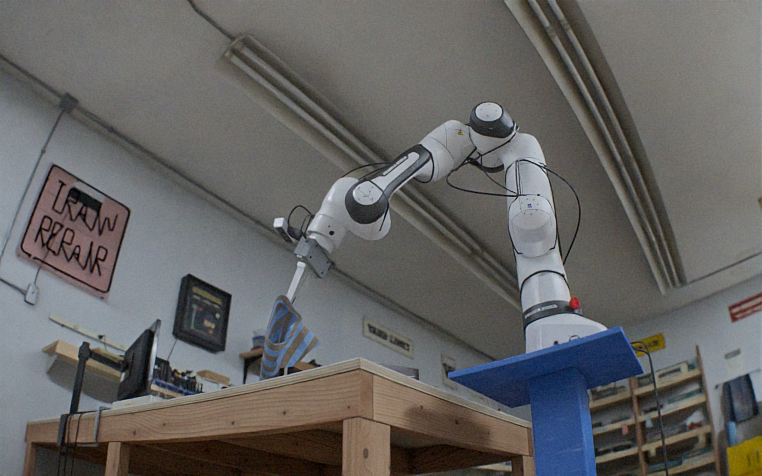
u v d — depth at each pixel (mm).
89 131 2918
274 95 2719
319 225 1265
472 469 4907
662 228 3746
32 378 2110
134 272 2883
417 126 2988
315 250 1239
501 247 4074
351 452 813
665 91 2635
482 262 4091
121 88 2692
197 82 2692
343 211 1289
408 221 3579
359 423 833
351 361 908
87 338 2469
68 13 2220
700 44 2311
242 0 2269
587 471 805
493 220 3765
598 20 2290
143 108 2834
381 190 1199
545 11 2232
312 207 3651
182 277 3162
